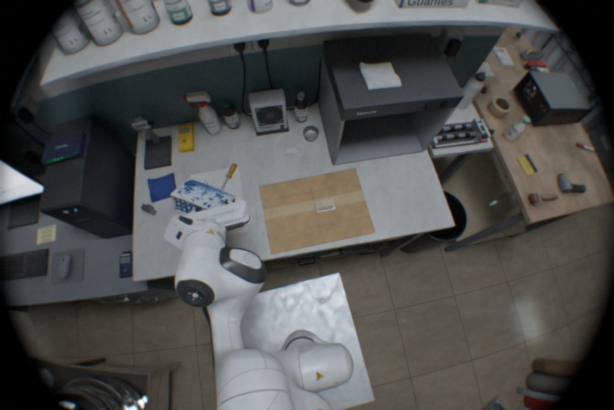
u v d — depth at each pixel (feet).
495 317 5.934
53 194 2.843
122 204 3.679
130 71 3.030
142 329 5.803
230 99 3.841
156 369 4.628
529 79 4.092
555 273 6.256
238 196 3.694
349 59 2.978
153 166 3.768
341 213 3.612
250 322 3.282
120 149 3.808
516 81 4.574
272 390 1.169
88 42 2.117
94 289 3.757
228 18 2.185
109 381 4.016
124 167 3.861
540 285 6.163
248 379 1.181
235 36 2.105
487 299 6.072
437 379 5.518
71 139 2.974
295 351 2.133
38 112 3.144
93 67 2.027
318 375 1.983
